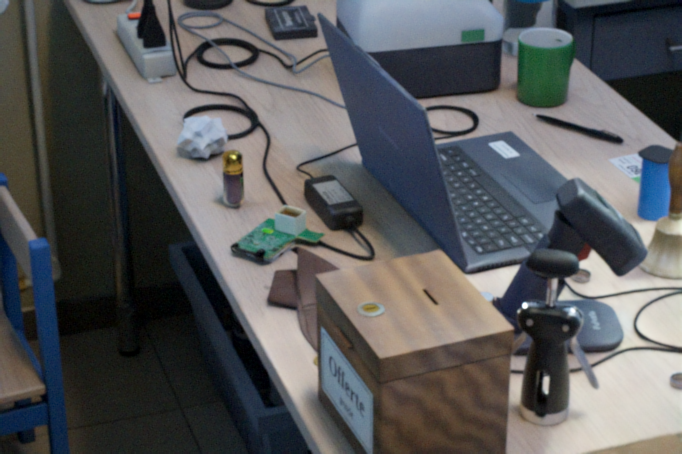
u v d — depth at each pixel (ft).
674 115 11.701
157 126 7.773
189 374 10.444
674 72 11.536
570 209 5.814
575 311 5.476
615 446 5.517
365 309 5.329
